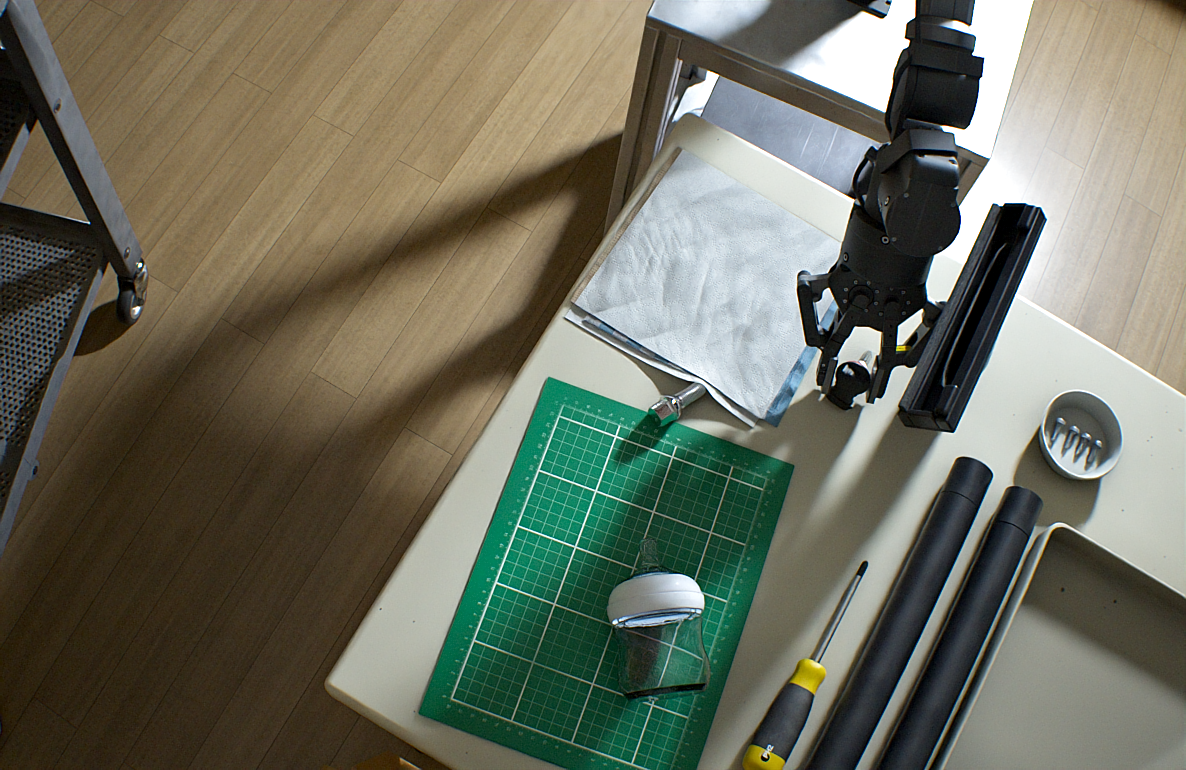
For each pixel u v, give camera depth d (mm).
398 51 1982
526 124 1950
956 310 1059
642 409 1140
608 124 1959
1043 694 1068
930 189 947
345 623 1674
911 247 974
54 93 1328
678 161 1224
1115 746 1054
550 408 1132
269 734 1616
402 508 1733
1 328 1644
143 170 1884
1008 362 1179
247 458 1742
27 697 1605
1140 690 1073
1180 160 2023
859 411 1152
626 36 2019
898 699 1064
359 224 1874
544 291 1855
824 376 1134
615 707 1046
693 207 1207
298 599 1680
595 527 1098
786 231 1205
